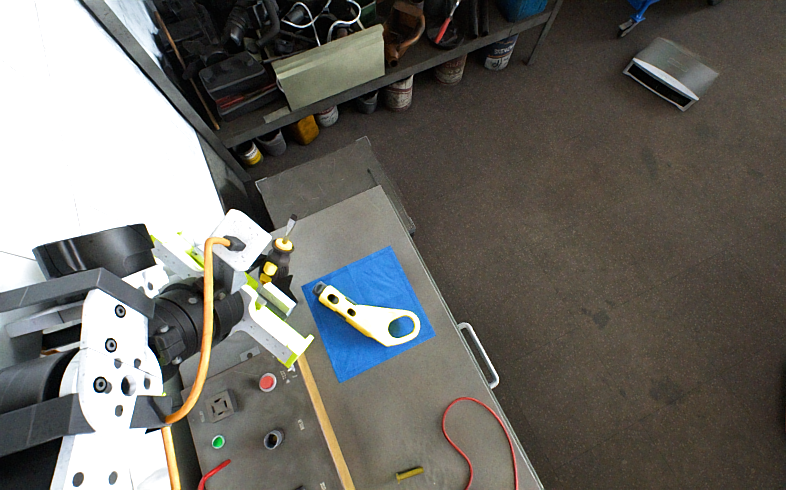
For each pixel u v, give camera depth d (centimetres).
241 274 28.2
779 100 173.0
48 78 55.8
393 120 173.8
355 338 53.6
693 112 171.8
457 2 143.9
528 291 145.4
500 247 151.7
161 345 22.3
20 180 41.6
